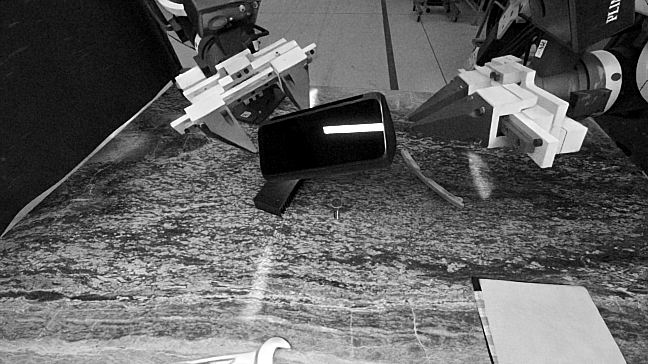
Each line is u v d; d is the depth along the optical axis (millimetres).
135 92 770
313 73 2789
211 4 224
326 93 835
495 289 403
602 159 612
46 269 454
